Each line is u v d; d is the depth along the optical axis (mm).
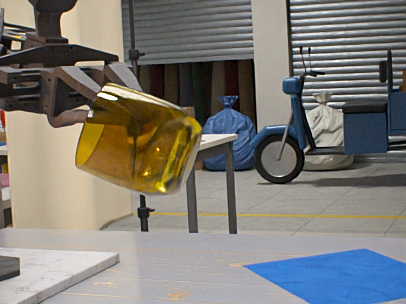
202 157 4104
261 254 1353
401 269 1203
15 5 1989
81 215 2237
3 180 2968
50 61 746
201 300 1104
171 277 1234
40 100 719
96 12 2380
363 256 1297
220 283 1186
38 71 716
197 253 1385
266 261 1303
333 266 1245
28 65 762
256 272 1235
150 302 1106
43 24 753
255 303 1076
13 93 725
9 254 1374
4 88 700
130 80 736
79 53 770
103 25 2414
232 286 1166
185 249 1421
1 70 691
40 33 750
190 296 1126
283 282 1170
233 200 4492
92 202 2259
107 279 1241
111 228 5985
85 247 1478
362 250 1339
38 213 2095
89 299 1135
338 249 1358
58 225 2197
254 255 1349
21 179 2019
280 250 1375
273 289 1139
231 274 1234
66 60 760
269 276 1208
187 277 1230
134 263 1336
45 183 2142
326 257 1305
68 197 2217
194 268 1283
